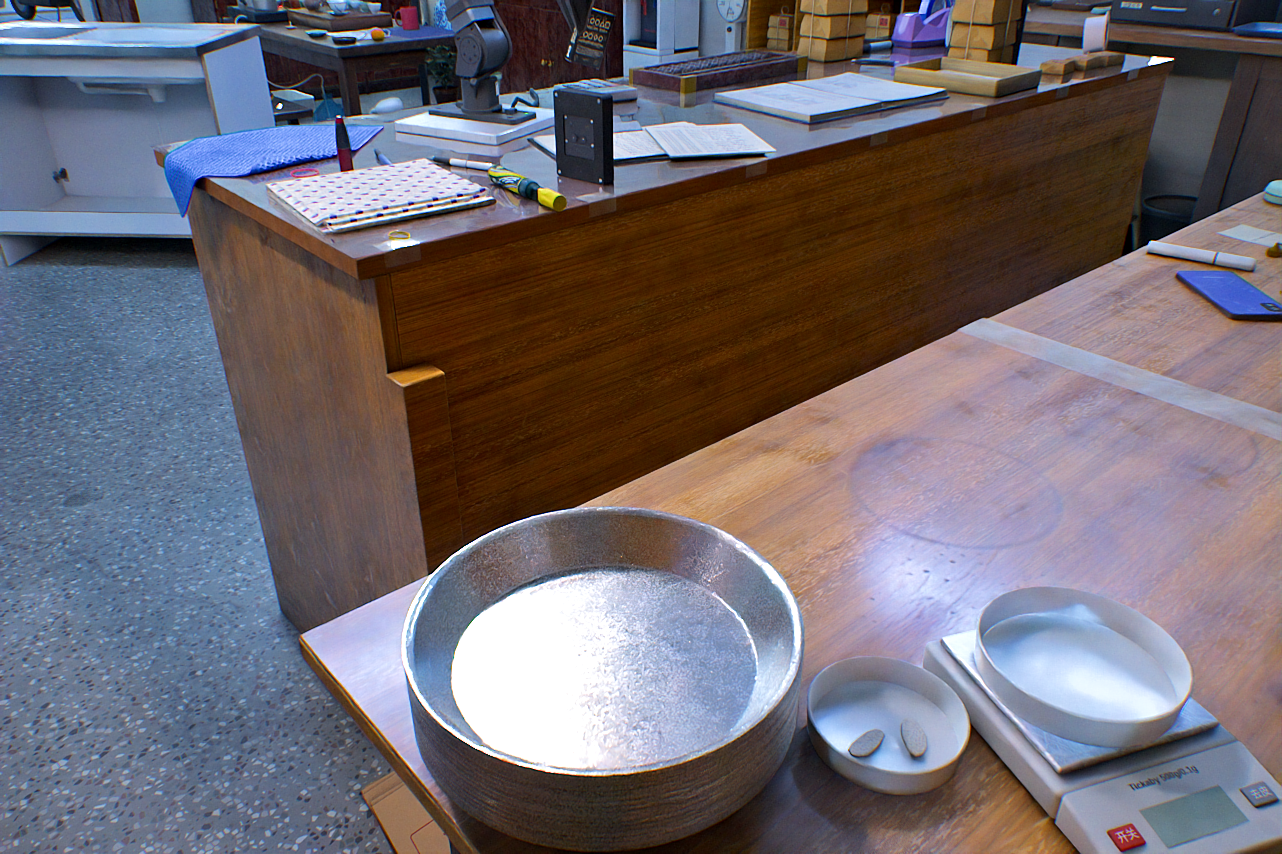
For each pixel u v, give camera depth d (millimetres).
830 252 1731
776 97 1892
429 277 1208
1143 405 1016
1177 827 540
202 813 1625
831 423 985
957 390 1048
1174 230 3790
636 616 639
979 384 1060
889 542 807
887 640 702
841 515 841
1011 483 885
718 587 657
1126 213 2486
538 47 6076
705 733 551
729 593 650
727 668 596
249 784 1676
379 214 1238
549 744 545
